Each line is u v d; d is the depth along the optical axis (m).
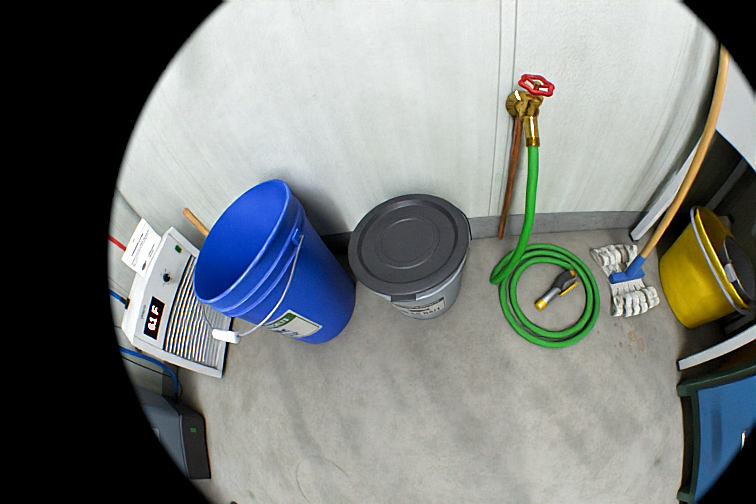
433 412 0.438
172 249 0.301
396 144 0.398
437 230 0.432
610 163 0.444
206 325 0.427
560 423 0.396
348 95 0.293
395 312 0.578
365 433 0.406
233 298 0.238
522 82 0.245
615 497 0.234
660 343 0.453
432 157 0.435
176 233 0.317
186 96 0.130
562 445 0.363
